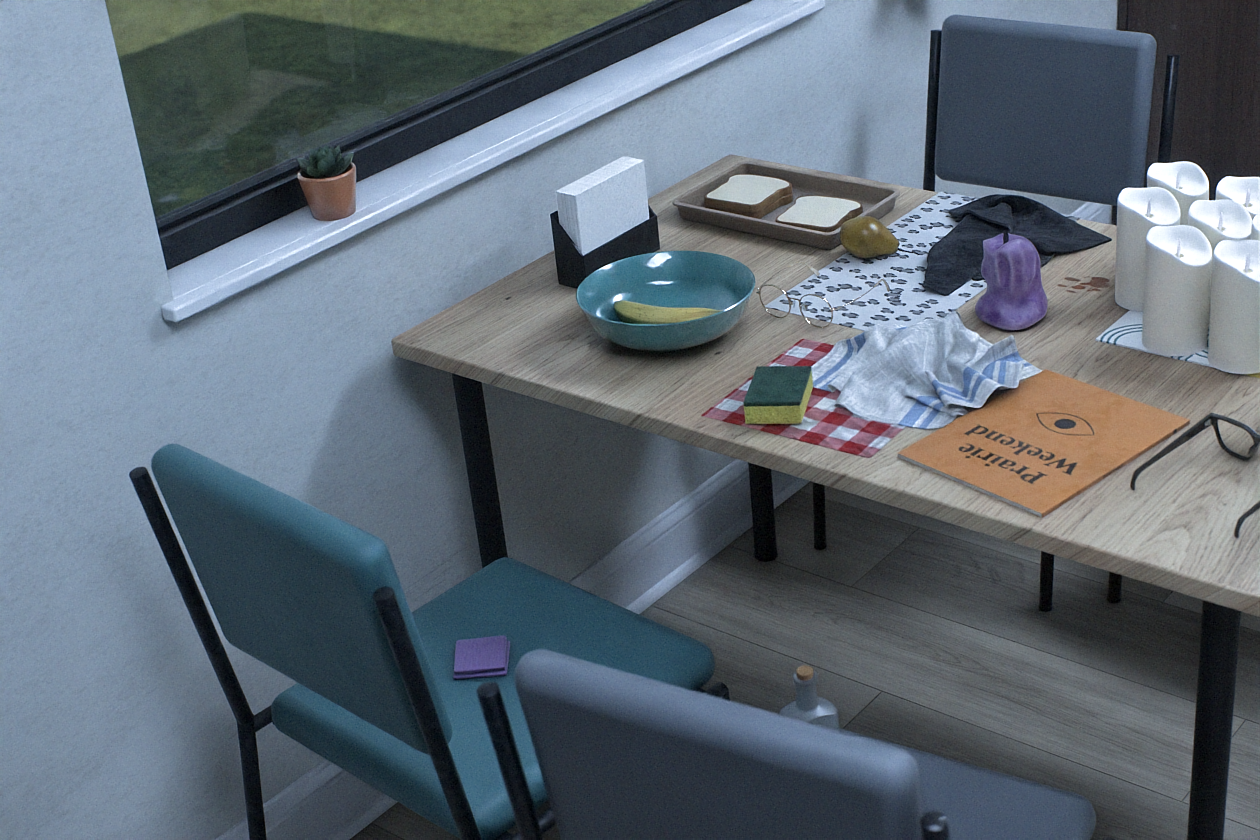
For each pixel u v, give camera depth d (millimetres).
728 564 3366
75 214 2188
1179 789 2721
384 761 2219
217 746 2577
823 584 3281
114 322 2269
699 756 1604
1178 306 2289
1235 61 4088
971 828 2014
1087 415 2205
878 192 2839
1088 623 3104
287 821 2702
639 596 3265
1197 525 1985
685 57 3009
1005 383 2291
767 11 3196
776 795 1582
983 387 2254
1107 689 2944
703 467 3351
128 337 2291
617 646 2376
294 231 2494
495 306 2654
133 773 2469
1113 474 2093
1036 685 2970
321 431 2588
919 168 3694
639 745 1639
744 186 2891
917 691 2986
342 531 1910
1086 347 2372
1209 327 2285
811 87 3327
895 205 2845
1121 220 2405
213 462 2070
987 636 3099
